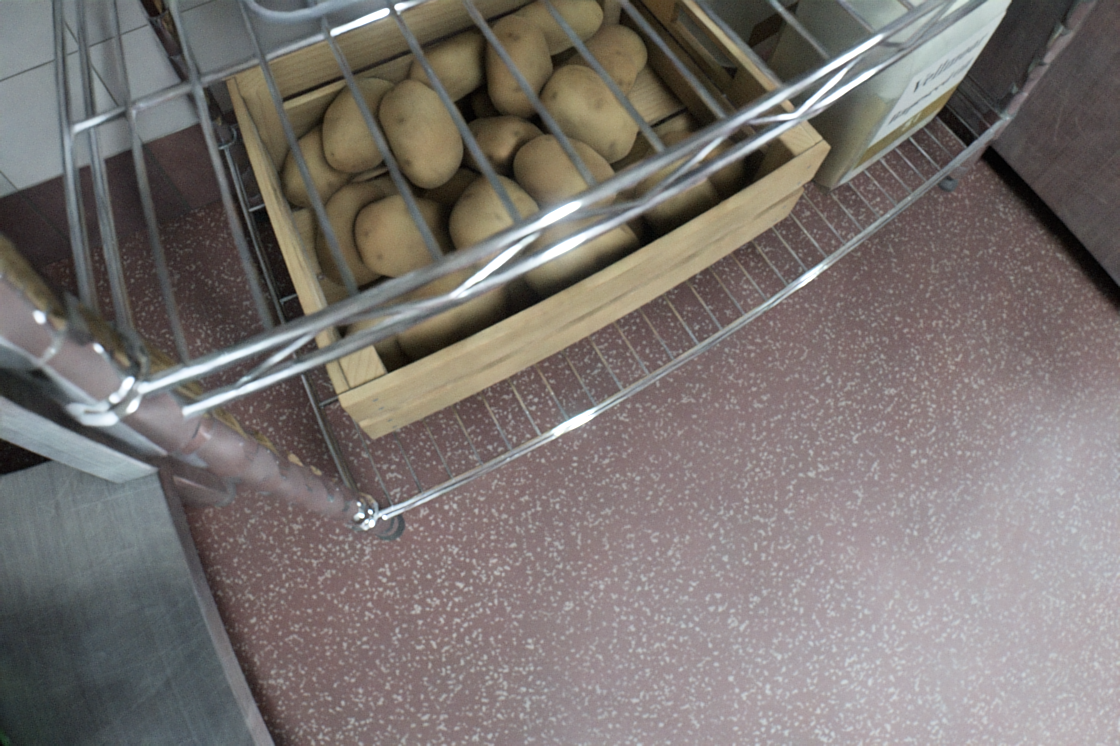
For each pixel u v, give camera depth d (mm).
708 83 640
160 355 178
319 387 661
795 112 245
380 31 627
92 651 329
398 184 205
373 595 515
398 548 547
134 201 751
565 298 440
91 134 250
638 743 406
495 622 497
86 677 314
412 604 510
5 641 321
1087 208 649
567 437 620
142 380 162
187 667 331
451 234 493
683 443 607
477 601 511
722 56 715
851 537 518
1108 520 460
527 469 599
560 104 576
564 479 591
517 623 495
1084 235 658
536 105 223
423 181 559
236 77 577
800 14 577
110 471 399
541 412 639
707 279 730
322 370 674
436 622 498
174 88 235
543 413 638
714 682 440
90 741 279
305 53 601
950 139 830
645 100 697
